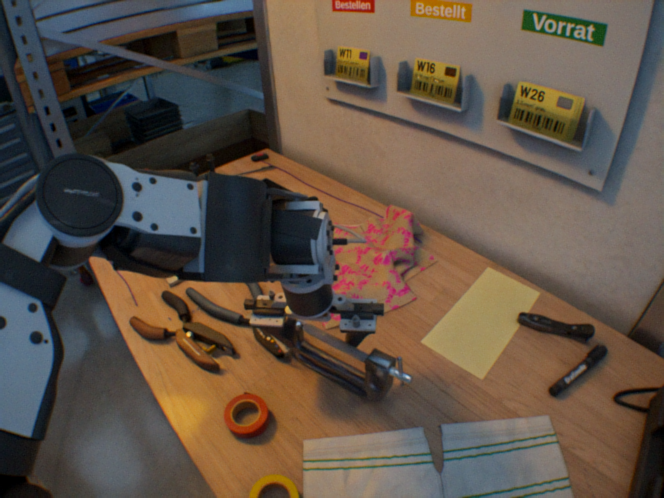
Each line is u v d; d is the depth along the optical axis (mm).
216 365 553
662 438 386
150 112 3217
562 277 652
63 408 1402
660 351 535
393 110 780
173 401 520
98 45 894
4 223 174
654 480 334
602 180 508
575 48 451
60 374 1546
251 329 631
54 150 917
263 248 337
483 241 770
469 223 780
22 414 158
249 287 693
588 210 561
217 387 541
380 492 408
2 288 170
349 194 966
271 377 554
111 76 1091
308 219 361
